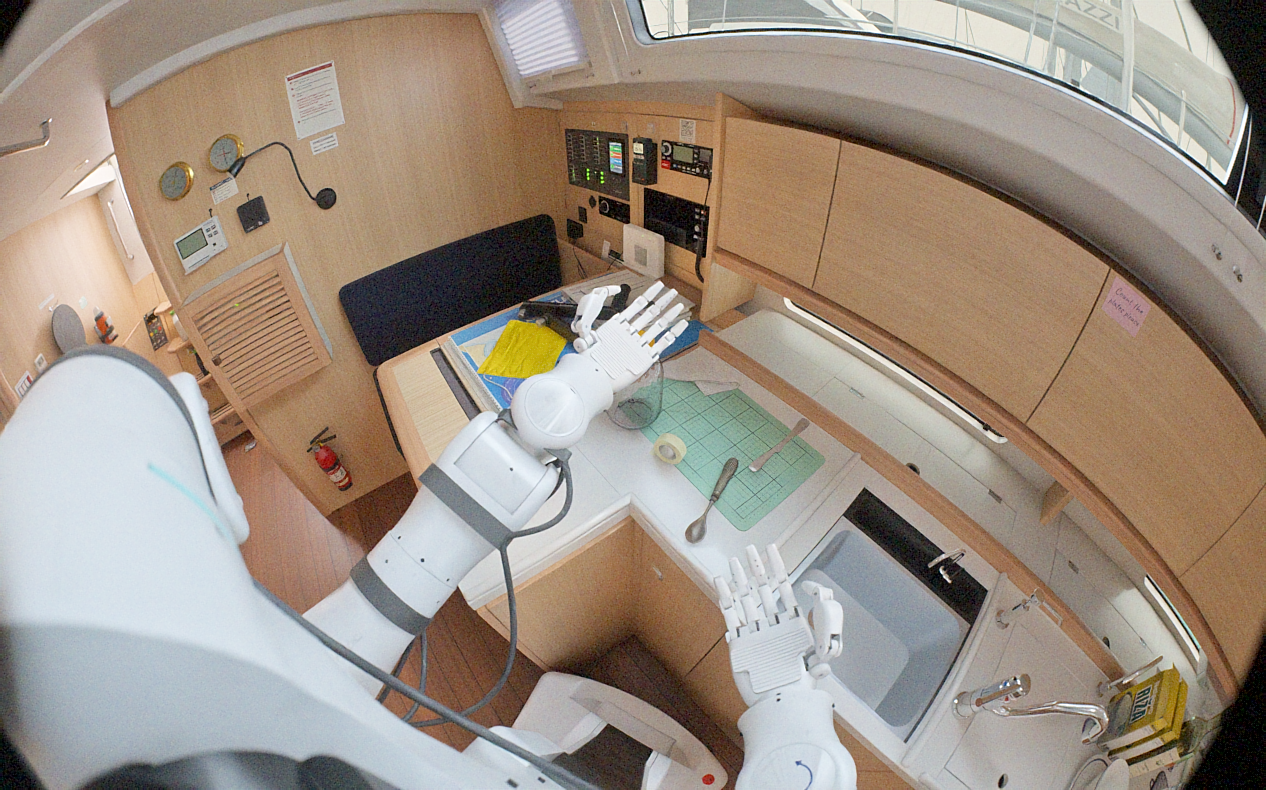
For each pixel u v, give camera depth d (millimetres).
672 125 941
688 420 774
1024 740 216
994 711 252
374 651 247
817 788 135
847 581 643
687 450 720
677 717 1021
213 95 554
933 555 533
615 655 1199
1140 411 224
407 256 1300
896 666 520
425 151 1124
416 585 280
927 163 517
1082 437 333
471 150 1219
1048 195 289
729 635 337
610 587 801
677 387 845
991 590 432
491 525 313
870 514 641
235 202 796
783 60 442
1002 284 403
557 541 581
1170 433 168
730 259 862
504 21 899
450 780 71
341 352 1317
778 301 1051
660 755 561
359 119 922
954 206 421
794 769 155
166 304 1488
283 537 1490
